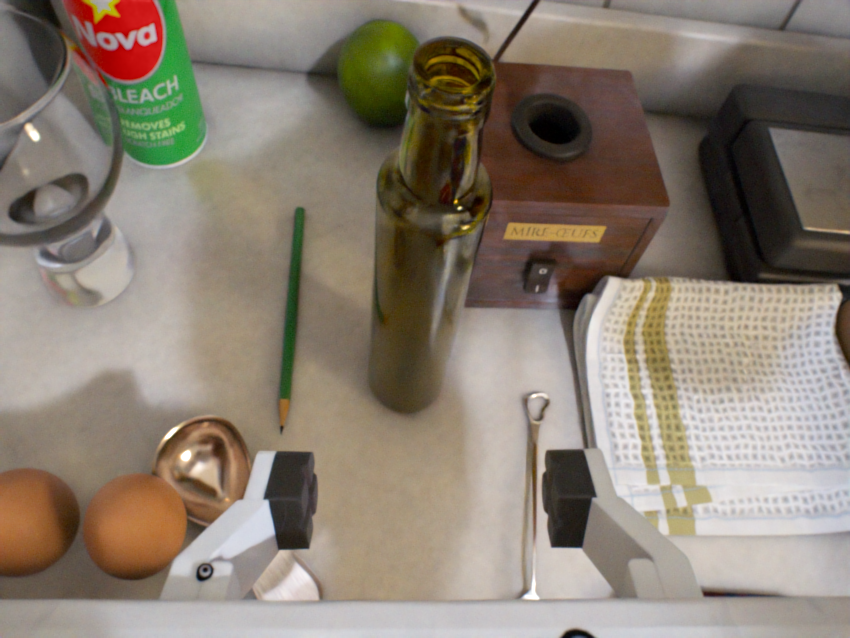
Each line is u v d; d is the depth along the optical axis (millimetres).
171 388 376
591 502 145
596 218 350
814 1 476
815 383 410
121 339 389
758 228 419
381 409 384
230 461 352
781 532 367
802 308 420
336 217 452
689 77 510
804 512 373
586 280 402
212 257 425
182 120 435
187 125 442
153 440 360
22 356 376
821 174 416
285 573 325
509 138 359
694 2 480
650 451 376
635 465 371
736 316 424
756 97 454
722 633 108
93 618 113
